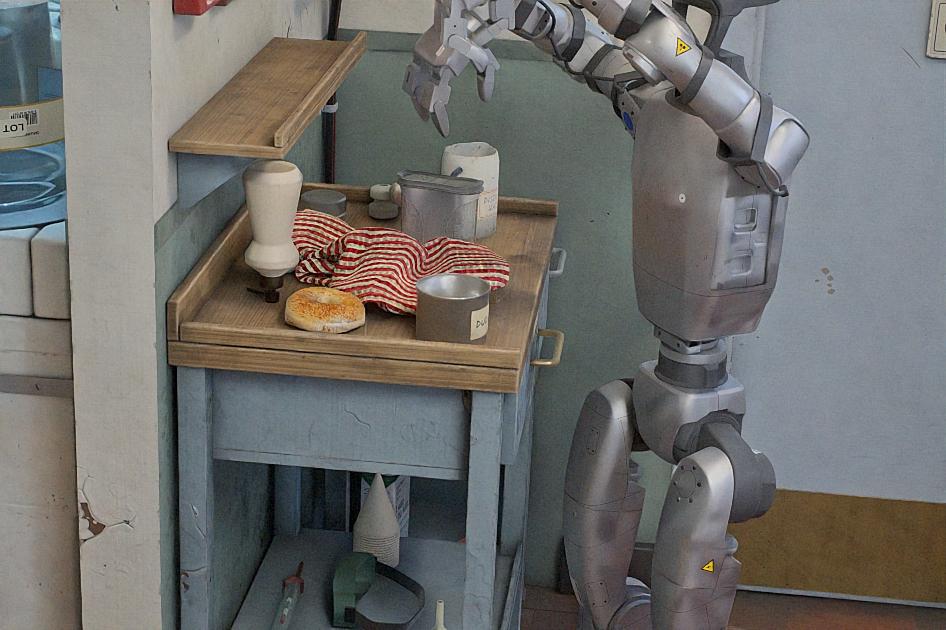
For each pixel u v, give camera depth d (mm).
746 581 3473
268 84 2423
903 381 3304
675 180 2288
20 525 2411
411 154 3218
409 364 2200
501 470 2925
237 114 2276
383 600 2764
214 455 2322
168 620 2349
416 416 2272
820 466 3378
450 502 3440
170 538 2326
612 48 2539
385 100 3190
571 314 3286
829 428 3351
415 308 2311
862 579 3445
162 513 2276
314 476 3329
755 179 2208
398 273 2340
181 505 2311
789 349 3308
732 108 2152
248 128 2219
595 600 2623
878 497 3386
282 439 2303
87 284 2168
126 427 2226
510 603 2728
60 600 2443
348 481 2988
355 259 2385
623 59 2496
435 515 3367
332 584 2802
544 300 2658
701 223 2273
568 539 2611
